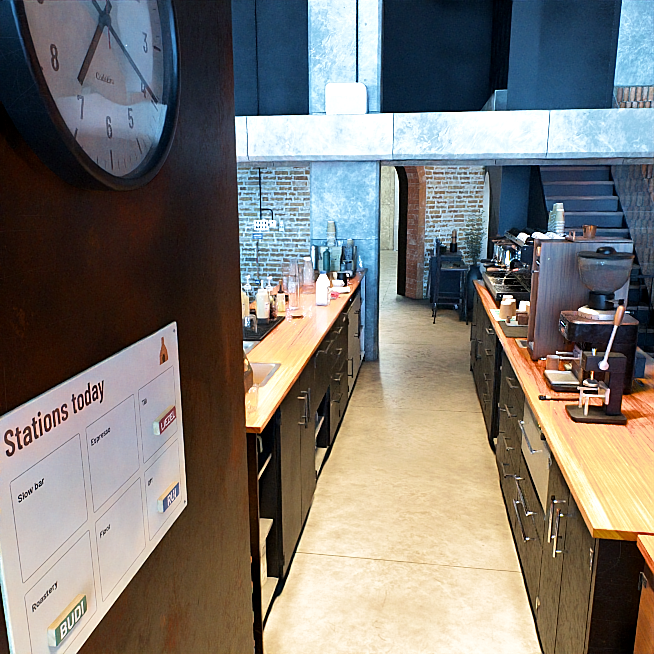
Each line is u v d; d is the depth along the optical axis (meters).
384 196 16.591
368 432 4.521
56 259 0.745
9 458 0.661
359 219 6.043
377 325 6.399
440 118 5.074
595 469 1.939
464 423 4.685
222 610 1.441
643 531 1.594
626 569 1.631
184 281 1.148
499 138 5.038
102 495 0.860
